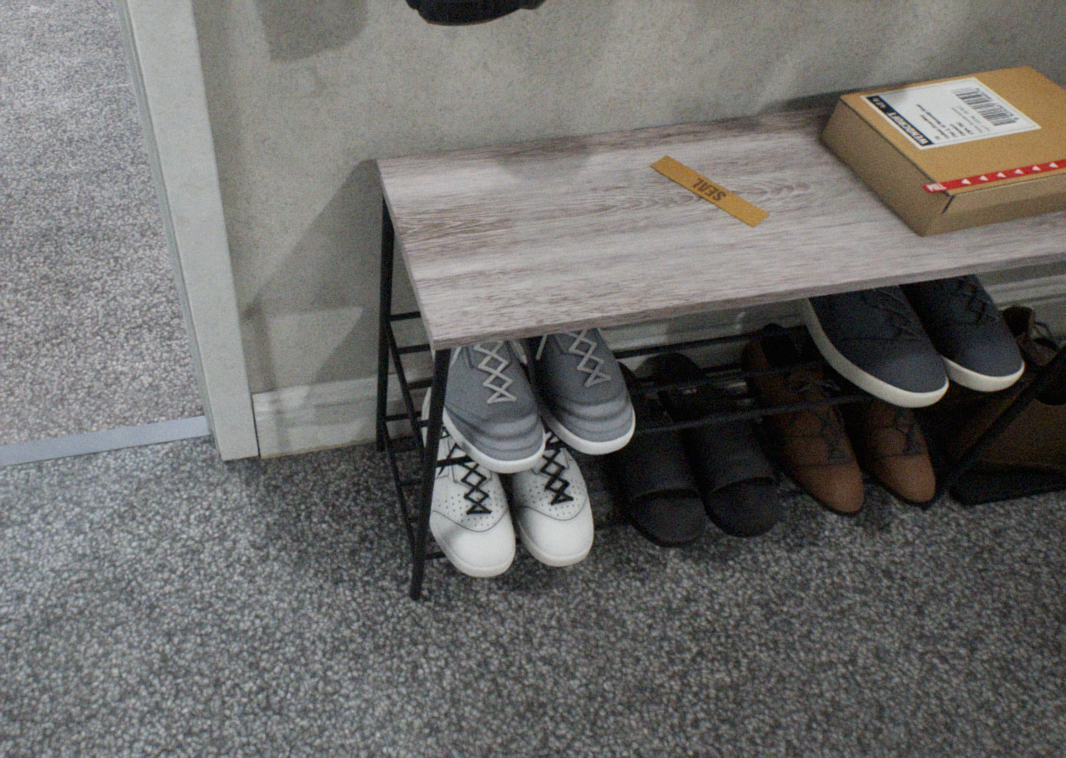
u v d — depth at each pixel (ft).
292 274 3.687
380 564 4.133
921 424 4.648
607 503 4.352
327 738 3.607
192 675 3.783
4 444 4.605
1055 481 4.406
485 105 3.228
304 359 4.112
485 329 2.635
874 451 4.033
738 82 3.364
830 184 3.100
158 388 4.856
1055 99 3.122
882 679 3.761
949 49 3.435
